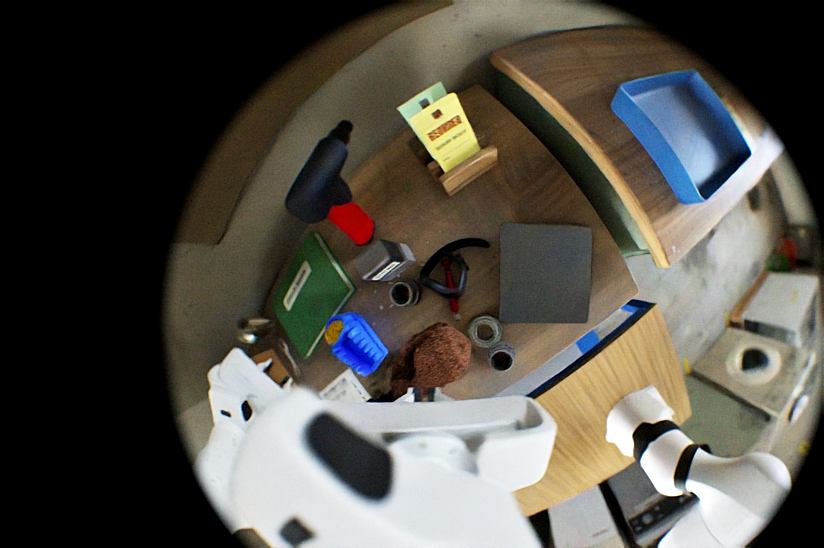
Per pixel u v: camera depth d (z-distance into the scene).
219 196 0.081
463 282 0.252
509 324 0.303
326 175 0.142
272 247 0.234
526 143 0.242
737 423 0.627
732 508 0.091
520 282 0.253
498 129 0.236
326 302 0.277
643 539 0.559
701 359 1.196
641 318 0.376
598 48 0.134
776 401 0.465
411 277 0.290
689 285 1.100
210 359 0.208
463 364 0.253
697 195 0.159
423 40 0.101
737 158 0.152
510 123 0.233
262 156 0.105
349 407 0.127
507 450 0.107
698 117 0.149
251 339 0.243
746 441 0.510
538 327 0.304
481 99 0.221
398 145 0.241
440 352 0.254
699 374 1.138
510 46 0.145
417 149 0.220
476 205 0.266
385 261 0.212
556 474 0.475
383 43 0.082
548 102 0.183
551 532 1.274
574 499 1.035
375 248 0.206
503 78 0.202
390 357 0.319
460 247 0.277
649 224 0.211
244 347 0.323
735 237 0.982
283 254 0.272
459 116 0.165
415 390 0.192
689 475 0.183
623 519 1.022
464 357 0.261
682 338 1.188
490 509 0.054
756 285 1.008
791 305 0.600
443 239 0.278
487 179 0.257
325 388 0.339
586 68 0.152
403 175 0.254
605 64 0.145
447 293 0.245
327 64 0.066
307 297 0.276
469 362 0.318
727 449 0.576
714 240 1.009
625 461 0.470
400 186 0.258
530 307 0.260
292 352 0.325
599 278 0.286
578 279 0.251
